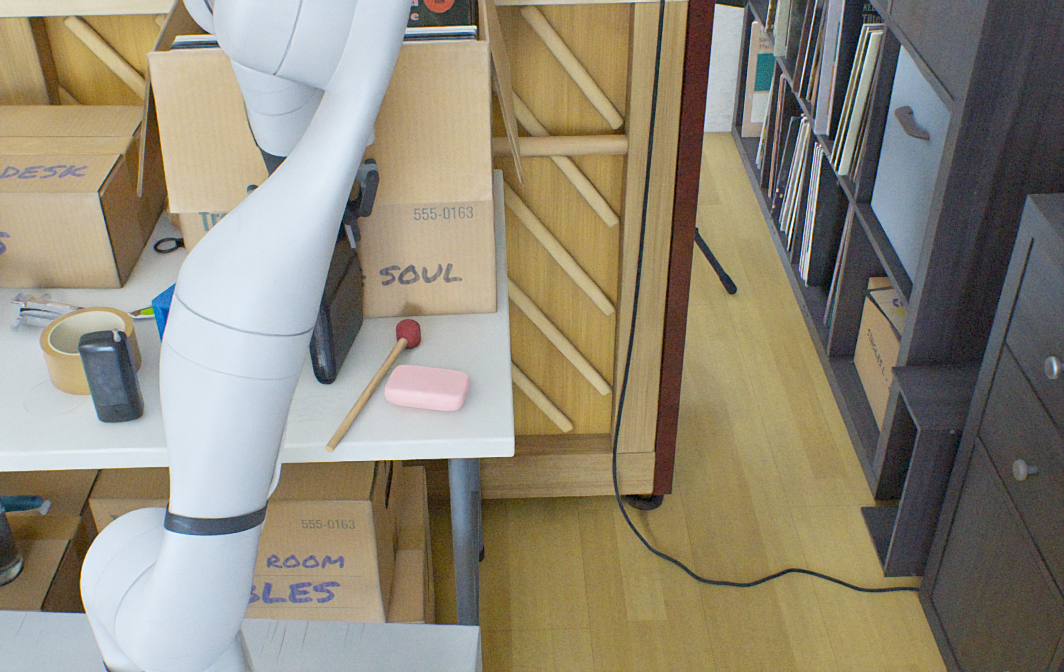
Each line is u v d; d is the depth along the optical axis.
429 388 1.241
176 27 1.302
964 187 1.800
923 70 1.880
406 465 2.063
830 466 2.259
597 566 2.062
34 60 1.611
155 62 1.187
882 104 2.132
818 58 2.531
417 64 1.201
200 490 0.768
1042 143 1.759
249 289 0.727
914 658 1.895
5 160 1.433
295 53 0.685
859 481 2.225
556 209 1.836
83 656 1.158
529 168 1.792
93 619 0.855
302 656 1.154
